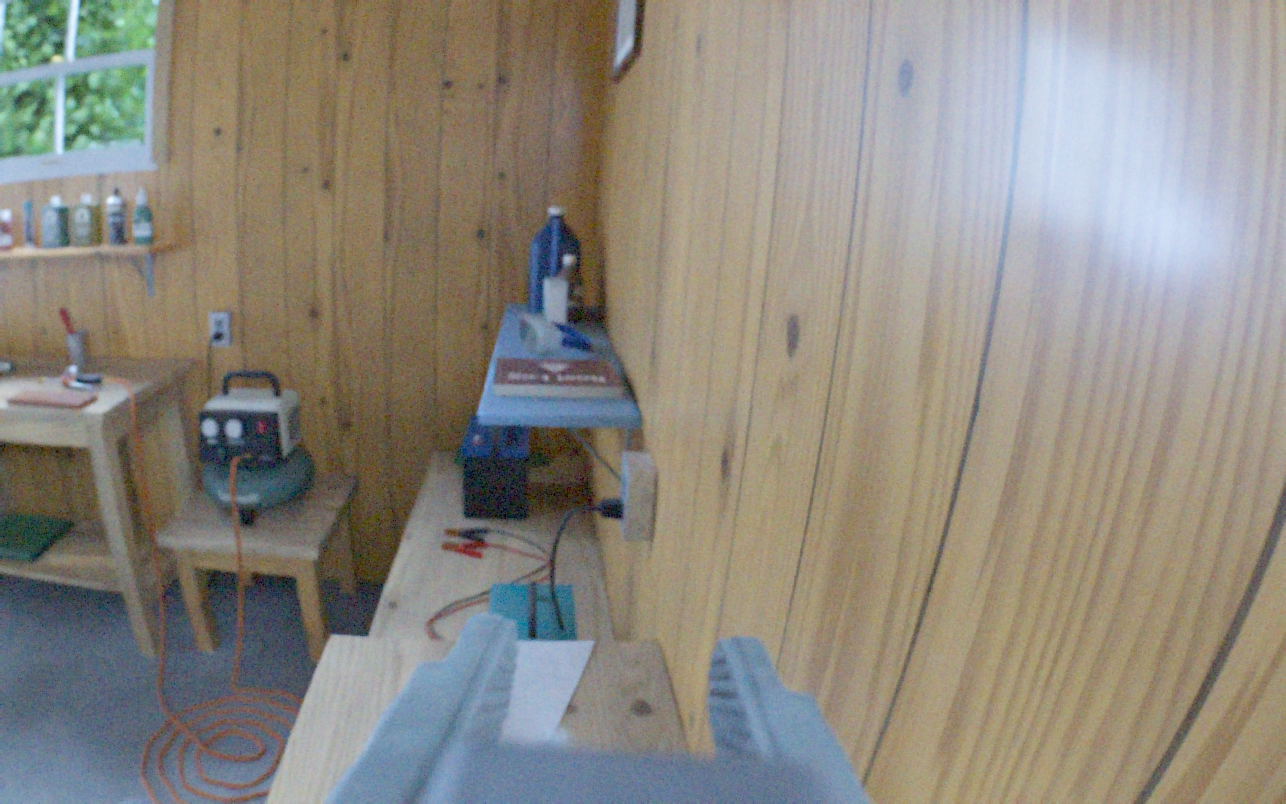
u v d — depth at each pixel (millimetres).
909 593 296
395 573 1493
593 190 2083
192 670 1761
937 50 274
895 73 314
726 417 618
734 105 606
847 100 371
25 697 1442
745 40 569
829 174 400
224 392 1847
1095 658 177
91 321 1967
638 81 1255
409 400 2206
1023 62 216
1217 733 125
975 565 248
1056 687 193
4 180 1762
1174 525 153
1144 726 152
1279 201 118
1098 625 179
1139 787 147
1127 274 175
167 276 1970
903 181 312
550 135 2016
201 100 1824
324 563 2341
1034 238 219
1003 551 232
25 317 1917
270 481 1806
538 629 1085
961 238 265
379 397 2189
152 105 1786
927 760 263
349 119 1918
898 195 318
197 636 1834
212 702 1641
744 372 568
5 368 1681
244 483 1770
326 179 1962
